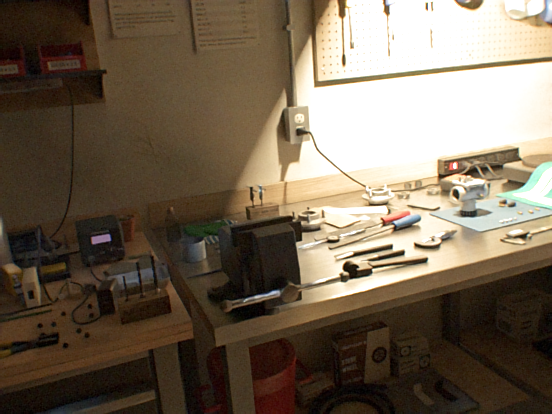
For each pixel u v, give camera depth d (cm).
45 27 144.8
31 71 146.1
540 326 218.2
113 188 162.8
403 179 198.6
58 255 147.1
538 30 205.0
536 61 211.2
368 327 195.5
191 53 161.8
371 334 193.3
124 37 153.5
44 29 144.8
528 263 137.7
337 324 206.4
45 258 143.8
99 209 162.8
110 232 138.9
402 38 184.2
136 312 107.1
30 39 144.2
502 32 199.0
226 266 116.0
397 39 183.6
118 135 159.7
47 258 143.7
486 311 234.1
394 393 191.0
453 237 138.8
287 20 167.6
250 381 114.1
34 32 144.1
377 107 189.9
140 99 159.5
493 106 208.7
